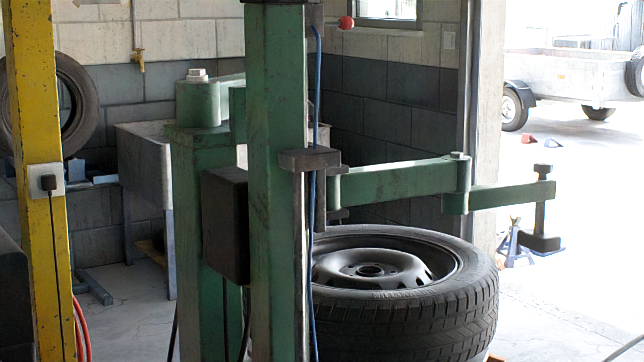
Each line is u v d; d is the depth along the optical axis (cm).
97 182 405.7
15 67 206.5
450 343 178.7
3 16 210.3
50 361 225.3
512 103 892.8
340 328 173.9
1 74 384.7
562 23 1495.4
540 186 178.8
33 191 211.3
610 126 929.7
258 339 157.1
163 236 453.5
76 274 451.3
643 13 1602.1
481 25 396.2
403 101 455.1
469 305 179.8
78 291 428.8
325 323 174.8
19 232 445.5
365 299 174.3
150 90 468.5
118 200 470.9
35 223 216.2
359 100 491.2
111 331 383.0
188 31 473.9
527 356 355.0
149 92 468.5
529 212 579.8
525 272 458.8
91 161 458.6
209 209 163.1
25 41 206.5
